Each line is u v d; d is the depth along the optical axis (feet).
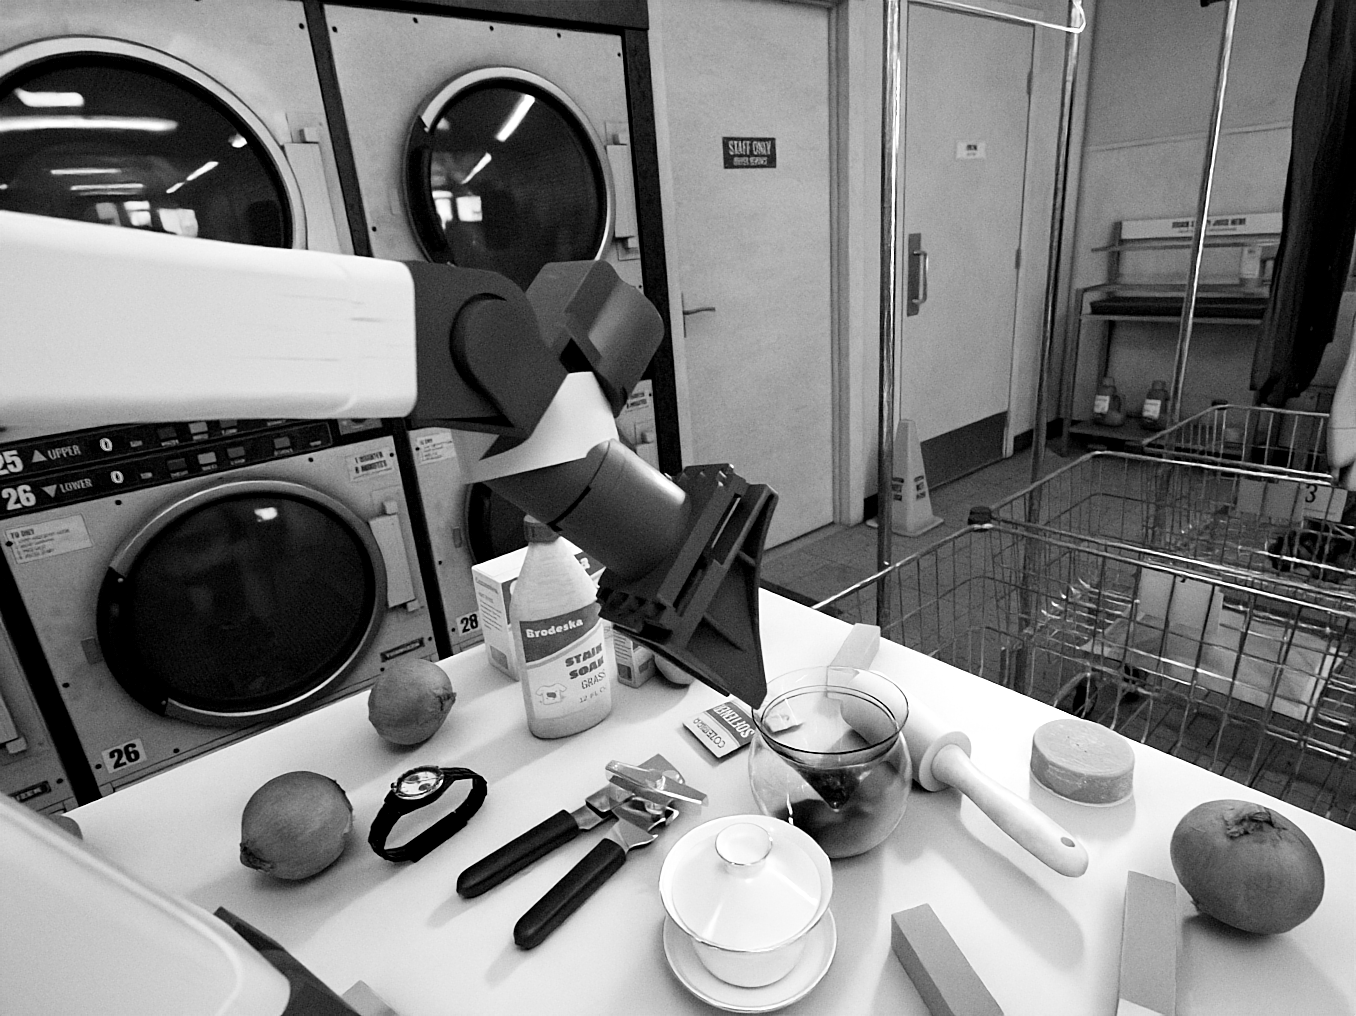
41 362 0.664
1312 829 1.742
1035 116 12.007
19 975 0.712
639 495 1.249
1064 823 1.815
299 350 0.837
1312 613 8.021
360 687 6.968
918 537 10.681
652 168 7.712
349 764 2.231
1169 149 12.267
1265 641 4.765
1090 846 1.744
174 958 0.820
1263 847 1.422
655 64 7.550
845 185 9.741
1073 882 1.656
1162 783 1.914
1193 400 12.962
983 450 13.195
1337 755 3.964
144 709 5.901
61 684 5.531
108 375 0.705
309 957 1.622
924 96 10.240
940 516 11.356
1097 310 12.647
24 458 5.131
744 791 2.000
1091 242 13.517
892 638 8.182
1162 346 13.101
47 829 0.754
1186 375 12.941
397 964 1.590
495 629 2.585
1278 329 3.802
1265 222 11.518
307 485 6.186
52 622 5.420
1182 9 11.662
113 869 0.806
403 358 0.916
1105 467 12.871
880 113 9.815
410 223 6.393
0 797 0.736
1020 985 1.446
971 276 11.847
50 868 0.724
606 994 1.492
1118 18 12.319
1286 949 1.474
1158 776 1.938
